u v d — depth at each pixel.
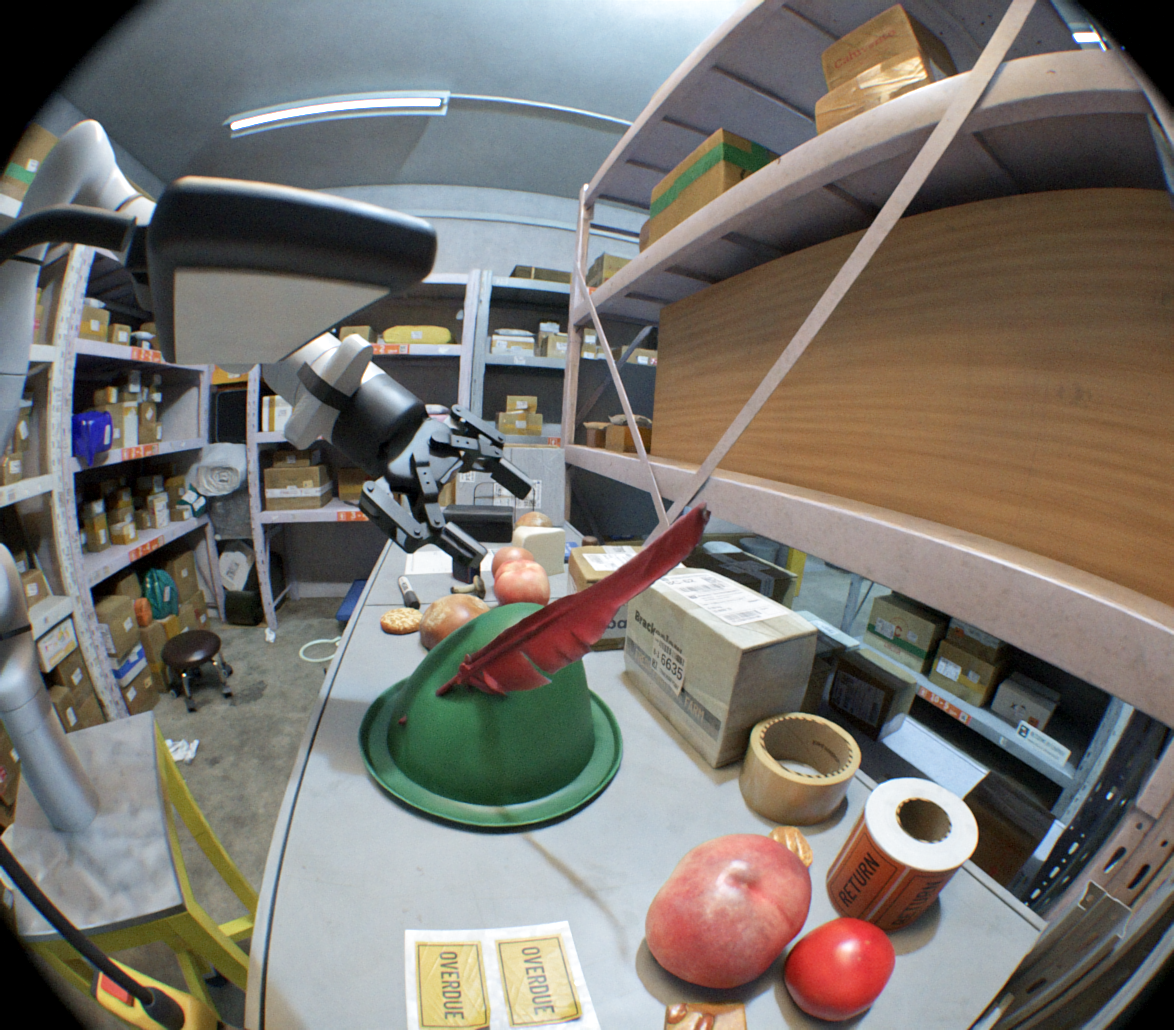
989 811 0.279
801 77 0.499
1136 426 0.163
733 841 0.191
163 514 1.517
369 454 0.301
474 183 2.251
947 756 0.607
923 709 1.794
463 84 1.223
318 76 0.870
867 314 0.456
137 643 1.124
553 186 2.353
